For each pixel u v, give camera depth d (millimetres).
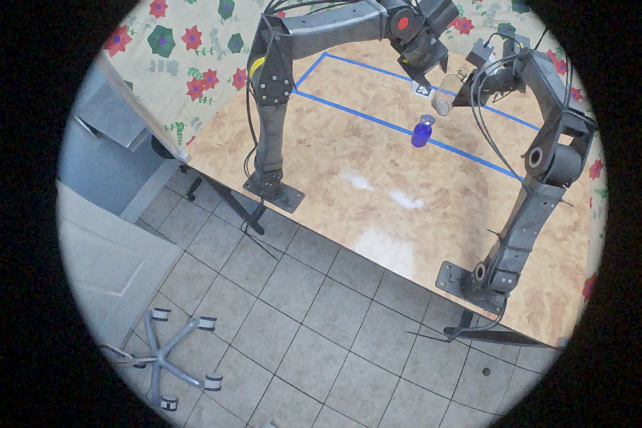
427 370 1220
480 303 562
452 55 1002
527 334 528
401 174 743
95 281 1029
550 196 373
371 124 836
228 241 1592
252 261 1528
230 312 1396
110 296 1142
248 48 879
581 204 670
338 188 731
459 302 576
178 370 1106
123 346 1298
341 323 1351
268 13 357
